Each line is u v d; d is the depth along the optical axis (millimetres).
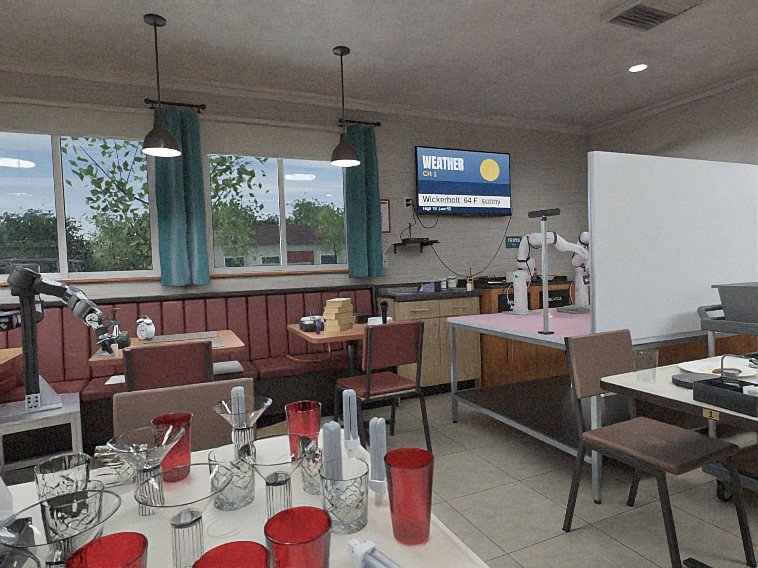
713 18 2867
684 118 4245
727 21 2910
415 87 3825
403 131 4276
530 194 4903
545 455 2721
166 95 3465
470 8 2658
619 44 3175
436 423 3325
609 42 3140
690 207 2339
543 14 2751
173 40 2908
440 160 4348
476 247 4638
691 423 2542
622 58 3402
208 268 3469
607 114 4732
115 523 777
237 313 3609
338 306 2945
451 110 4429
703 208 2379
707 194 2389
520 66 3481
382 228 4203
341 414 3503
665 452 1657
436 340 3976
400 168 4272
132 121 3362
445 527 732
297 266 3985
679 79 3850
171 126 3340
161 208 3403
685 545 1836
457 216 4538
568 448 2310
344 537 714
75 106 3190
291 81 3613
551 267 5046
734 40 3175
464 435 3078
